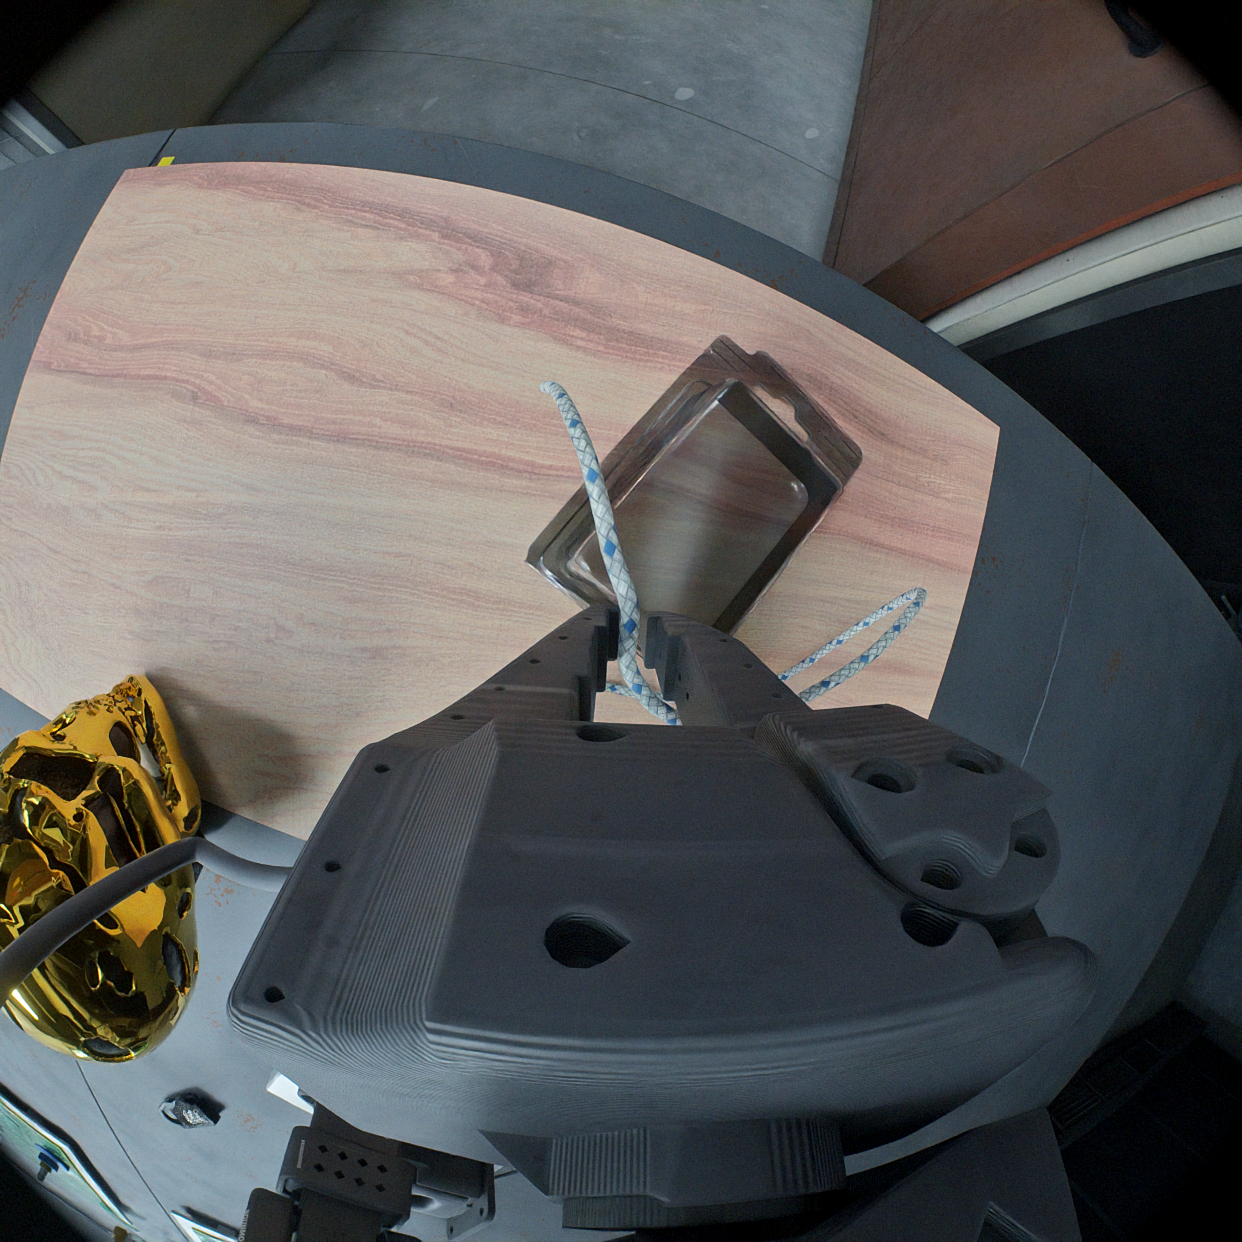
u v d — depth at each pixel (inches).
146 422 6.72
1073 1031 14.96
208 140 5.90
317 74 24.06
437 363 7.58
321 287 7.02
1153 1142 32.52
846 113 31.81
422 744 2.18
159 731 6.62
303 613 7.73
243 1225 2.83
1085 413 24.51
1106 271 14.05
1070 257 15.55
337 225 6.87
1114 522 10.64
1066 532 10.27
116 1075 7.87
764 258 8.29
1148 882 13.95
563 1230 11.19
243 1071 8.58
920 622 9.57
